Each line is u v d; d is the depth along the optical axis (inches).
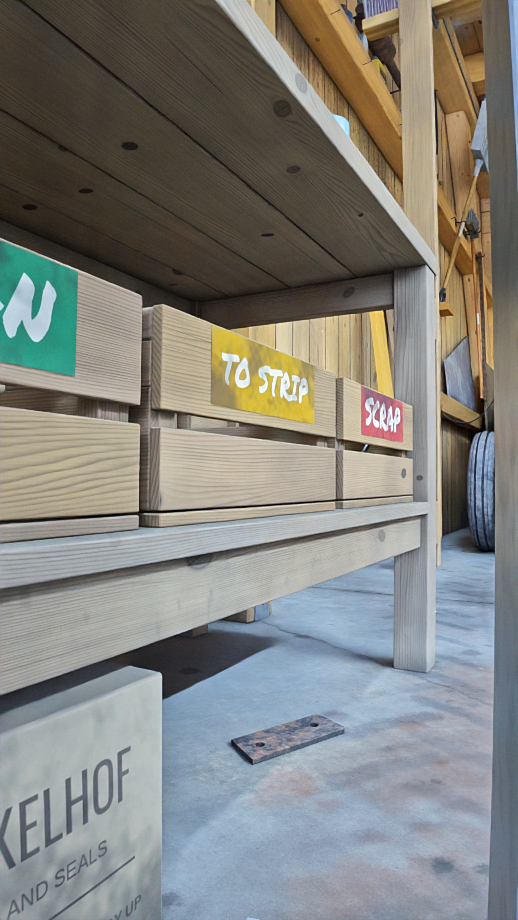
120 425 18.86
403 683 45.65
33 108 28.37
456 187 192.43
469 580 93.65
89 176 35.15
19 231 42.16
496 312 11.35
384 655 53.14
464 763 32.31
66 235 43.89
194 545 20.13
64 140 31.24
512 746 8.98
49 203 38.64
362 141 116.41
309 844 24.95
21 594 14.93
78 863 16.77
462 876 22.66
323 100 99.52
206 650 54.47
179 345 21.56
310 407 31.02
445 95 175.53
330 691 43.93
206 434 22.96
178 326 21.52
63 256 45.74
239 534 22.65
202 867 23.33
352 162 33.94
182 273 52.39
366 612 70.75
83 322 17.50
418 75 53.46
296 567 28.58
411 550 49.00
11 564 13.81
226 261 49.24
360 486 37.48
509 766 9.24
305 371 30.56
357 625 64.33
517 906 8.00
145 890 19.28
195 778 30.69
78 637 16.56
